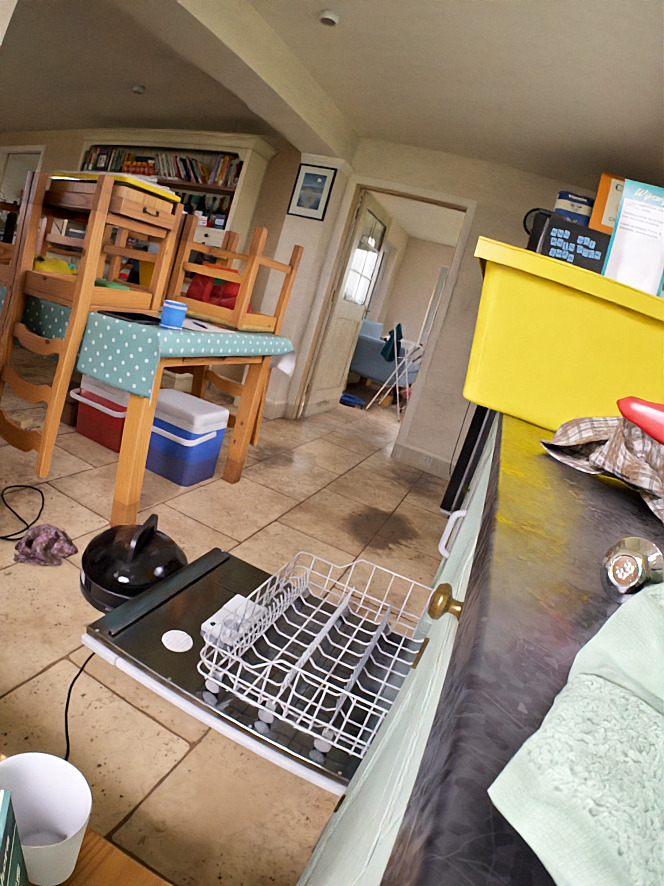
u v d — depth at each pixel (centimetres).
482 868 5.7
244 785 93.8
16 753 82.1
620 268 55.9
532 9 135.3
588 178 274.6
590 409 57.9
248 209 382.4
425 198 340.3
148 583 133.8
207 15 167.8
